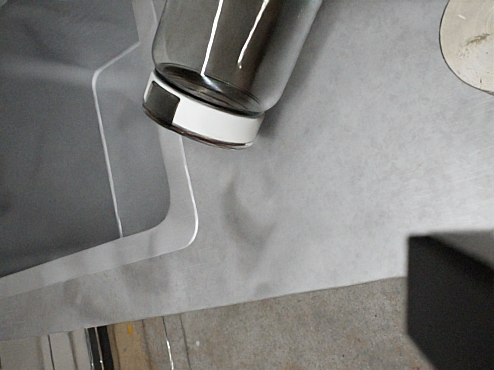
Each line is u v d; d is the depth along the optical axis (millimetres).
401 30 374
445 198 358
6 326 762
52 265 674
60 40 867
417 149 369
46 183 890
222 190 487
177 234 524
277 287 450
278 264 448
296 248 436
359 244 399
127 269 580
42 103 925
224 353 1710
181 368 1842
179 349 1846
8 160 851
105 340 2091
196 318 1788
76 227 910
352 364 1414
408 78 372
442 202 359
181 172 518
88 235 923
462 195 350
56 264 668
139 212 937
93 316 623
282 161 443
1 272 786
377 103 387
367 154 393
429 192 364
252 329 1632
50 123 926
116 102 971
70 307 654
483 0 293
